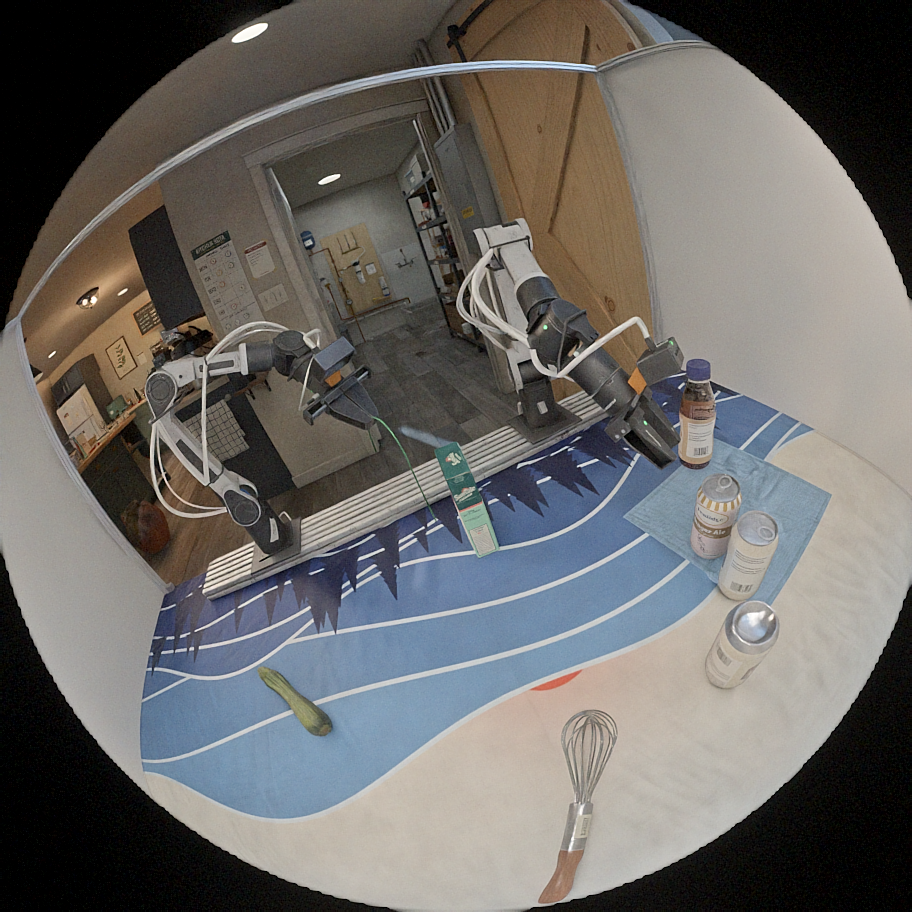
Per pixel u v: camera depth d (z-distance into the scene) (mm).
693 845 131
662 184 655
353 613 583
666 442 467
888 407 342
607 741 311
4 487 269
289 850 223
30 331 1629
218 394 2075
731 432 653
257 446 2306
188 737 388
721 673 285
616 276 1175
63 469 517
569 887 140
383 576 639
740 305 637
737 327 673
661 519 552
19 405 370
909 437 288
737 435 640
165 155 1244
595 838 210
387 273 5470
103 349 4154
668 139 554
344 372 2334
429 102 1673
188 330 4584
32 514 365
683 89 417
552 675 407
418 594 585
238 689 480
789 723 213
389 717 410
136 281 3388
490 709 391
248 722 422
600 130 836
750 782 177
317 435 2392
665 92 463
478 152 1562
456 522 706
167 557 2225
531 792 285
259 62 871
